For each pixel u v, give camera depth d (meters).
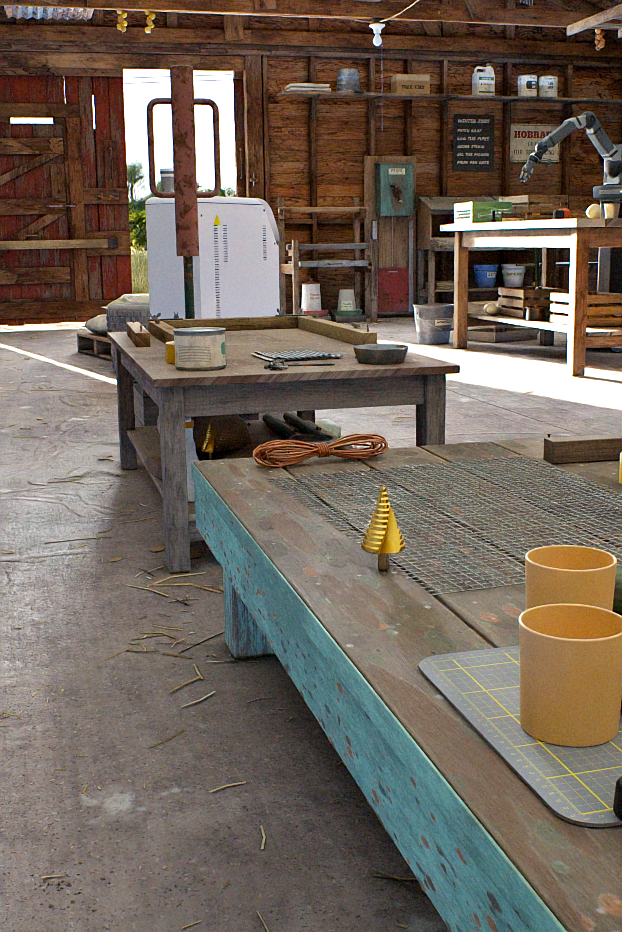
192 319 3.303
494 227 6.094
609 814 0.690
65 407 4.667
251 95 9.131
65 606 2.094
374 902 1.138
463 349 6.877
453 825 0.735
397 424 4.096
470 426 4.044
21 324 9.168
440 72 9.589
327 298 9.741
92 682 1.728
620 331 5.474
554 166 10.045
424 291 9.666
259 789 1.381
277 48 9.108
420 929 1.091
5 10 8.117
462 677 0.913
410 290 9.795
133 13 8.845
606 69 9.988
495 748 0.784
